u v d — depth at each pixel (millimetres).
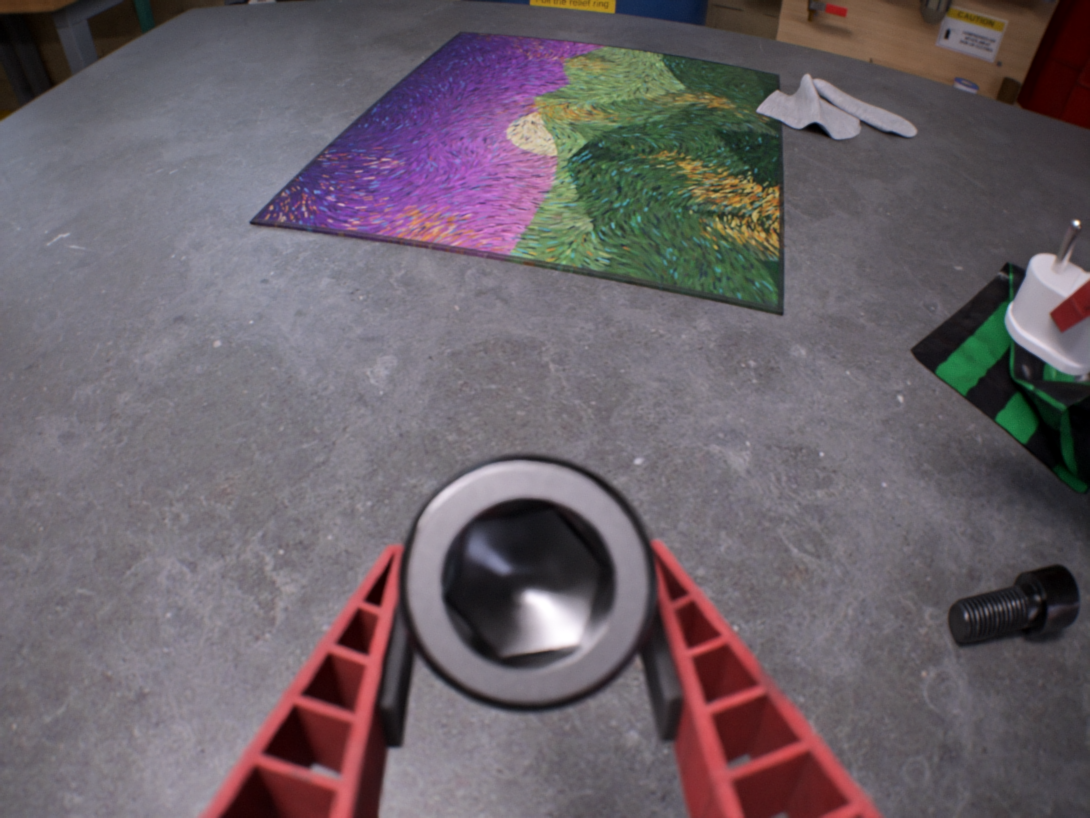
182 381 359
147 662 252
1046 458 327
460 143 533
